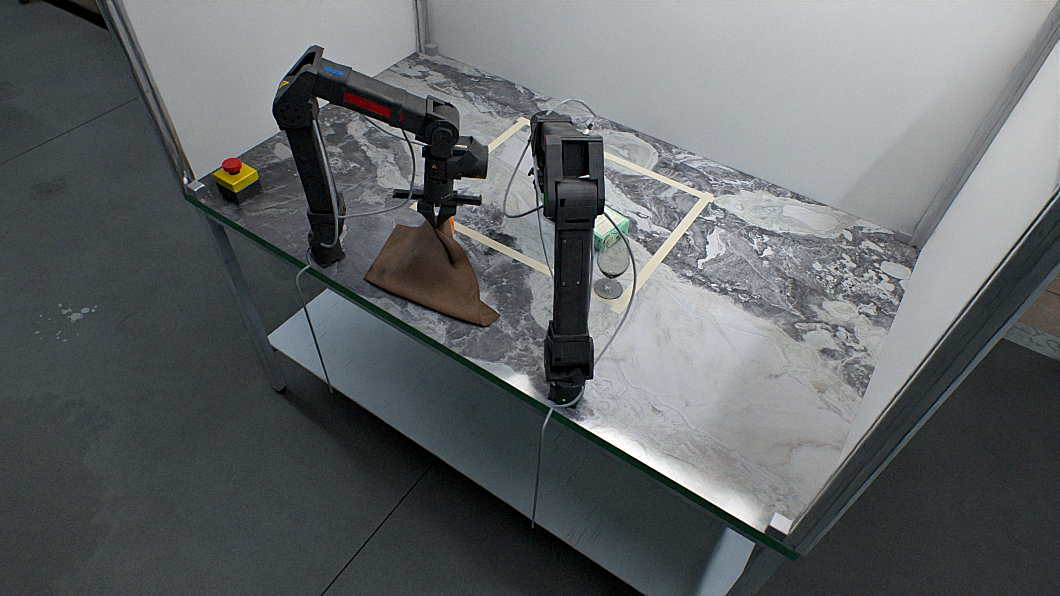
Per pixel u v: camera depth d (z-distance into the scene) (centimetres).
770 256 144.9
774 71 145.3
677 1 148.1
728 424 115.7
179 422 203.2
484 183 158.3
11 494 185.9
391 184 156.7
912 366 91.3
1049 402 220.5
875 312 134.9
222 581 172.3
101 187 276.1
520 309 131.8
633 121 174.3
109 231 258.5
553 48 174.7
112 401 207.3
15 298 233.9
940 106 130.9
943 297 94.9
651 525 163.1
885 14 126.7
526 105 182.0
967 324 62.5
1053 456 206.7
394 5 183.5
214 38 142.8
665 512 165.5
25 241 253.1
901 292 139.0
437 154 118.2
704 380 121.8
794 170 156.8
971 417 215.3
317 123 117.7
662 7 150.9
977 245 90.3
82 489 187.6
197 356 220.1
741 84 151.4
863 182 149.1
